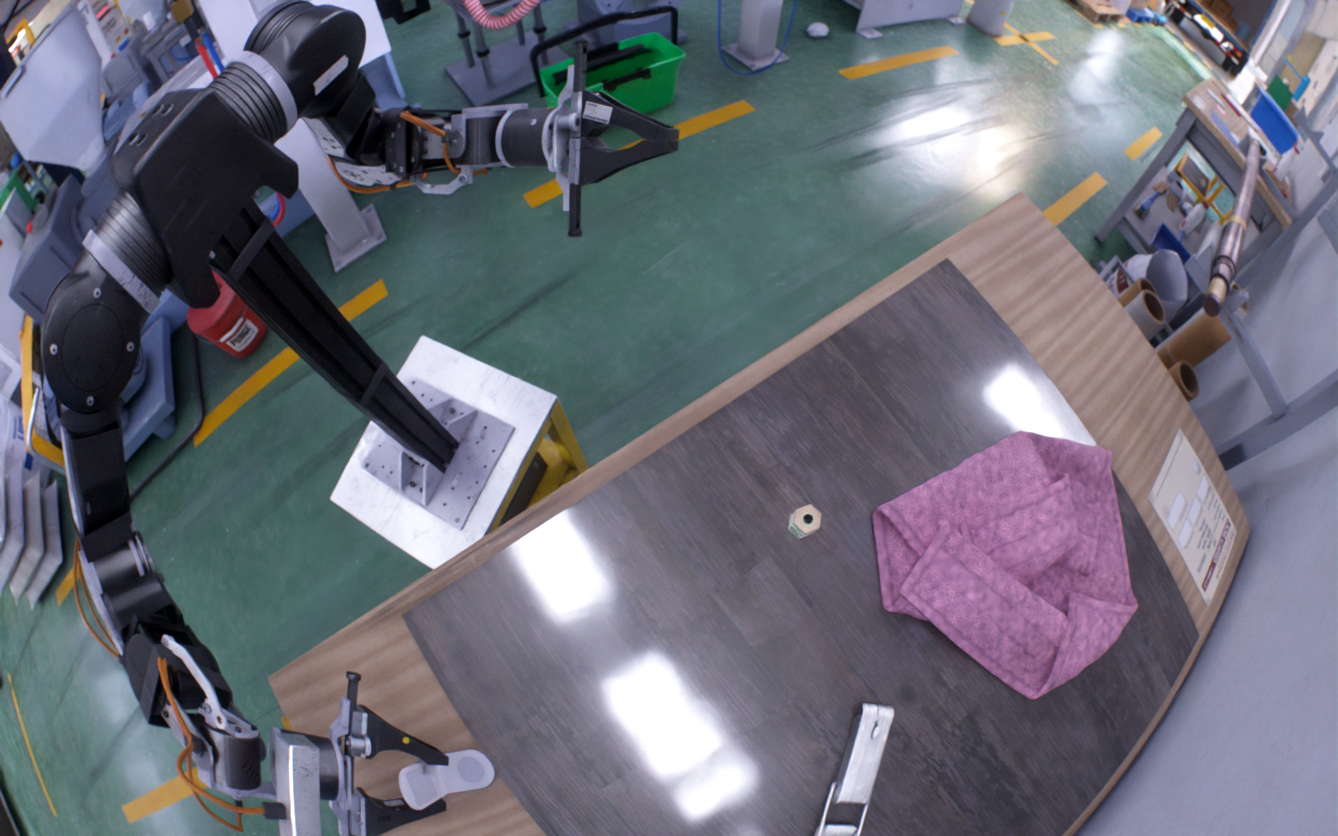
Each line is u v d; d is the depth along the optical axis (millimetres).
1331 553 259
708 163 1819
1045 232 640
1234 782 203
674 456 504
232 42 766
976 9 2392
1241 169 970
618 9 1809
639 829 377
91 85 623
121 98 1800
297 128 1142
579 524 478
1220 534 475
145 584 269
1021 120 2099
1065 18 2919
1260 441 532
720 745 409
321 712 396
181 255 269
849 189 1800
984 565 444
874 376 539
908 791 388
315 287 466
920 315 569
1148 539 475
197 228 275
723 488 494
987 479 486
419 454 803
